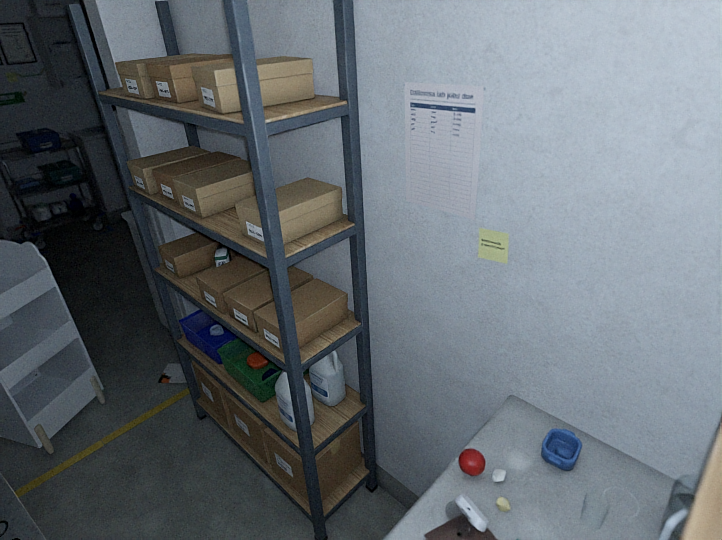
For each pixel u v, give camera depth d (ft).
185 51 5.552
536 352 3.628
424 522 3.039
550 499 3.133
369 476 6.166
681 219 2.564
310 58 3.807
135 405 8.037
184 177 4.799
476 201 3.469
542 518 3.022
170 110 4.002
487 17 2.877
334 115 3.719
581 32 2.549
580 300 3.188
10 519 3.964
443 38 3.140
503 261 3.499
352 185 4.151
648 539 2.872
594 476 3.265
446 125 3.385
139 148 5.828
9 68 13.189
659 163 2.533
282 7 4.106
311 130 4.487
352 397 5.651
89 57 4.927
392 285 4.546
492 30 2.887
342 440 5.723
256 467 6.814
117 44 5.292
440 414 4.820
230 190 4.749
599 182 2.793
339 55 3.653
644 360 3.034
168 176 4.894
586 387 3.430
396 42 3.415
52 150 13.049
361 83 3.808
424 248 4.041
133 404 8.060
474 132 3.251
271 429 5.401
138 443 7.312
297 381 4.427
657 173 2.558
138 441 7.347
